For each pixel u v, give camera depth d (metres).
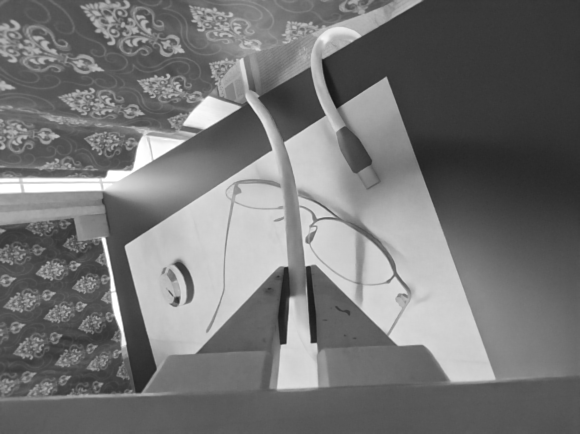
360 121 0.131
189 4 0.122
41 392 0.361
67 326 0.391
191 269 0.257
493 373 0.110
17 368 0.334
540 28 0.088
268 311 0.064
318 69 0.132
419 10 0.109
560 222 0.091
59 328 0.383
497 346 0.107
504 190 0.099
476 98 0.101
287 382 0.191
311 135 0.150
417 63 0.112
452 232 0.112
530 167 0.094
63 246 0.389
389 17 0.856
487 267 0.106
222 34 0.148
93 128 0.243
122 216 0.358
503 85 0.096
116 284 0.415
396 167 0.123
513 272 0.101
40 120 0.210
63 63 0.138
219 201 0.213
